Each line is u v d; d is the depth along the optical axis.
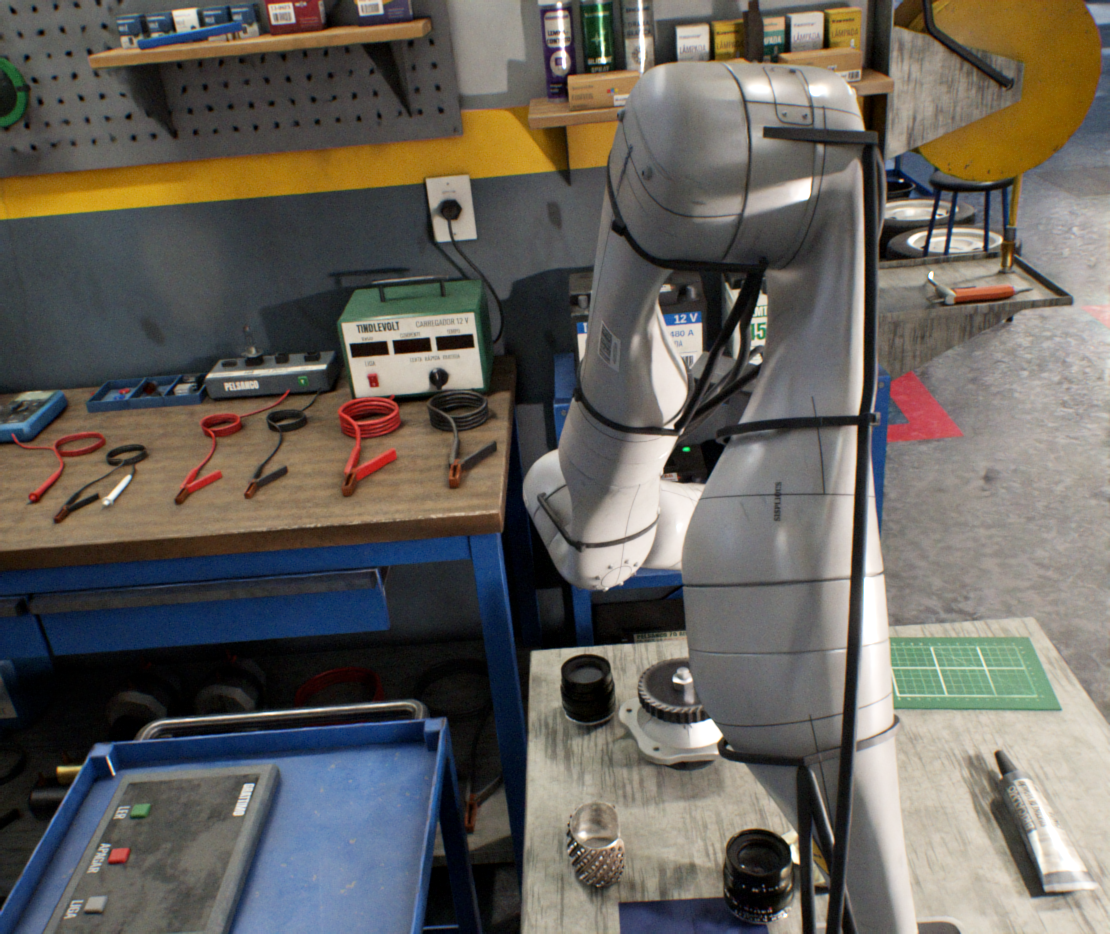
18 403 2.097
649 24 1.892
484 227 2.138
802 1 1.946
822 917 0.950
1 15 1.959
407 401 2.067
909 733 1.145
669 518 0.812
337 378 2.214
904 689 1.205
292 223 2.140
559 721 1.214
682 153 0.469
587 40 1.904
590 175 2.090
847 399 0.487
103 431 2.068
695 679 0.510
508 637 1.756
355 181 2.101
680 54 1.916
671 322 1.958
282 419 2.042
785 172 0.479
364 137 2.048
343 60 1.987
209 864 1.125
